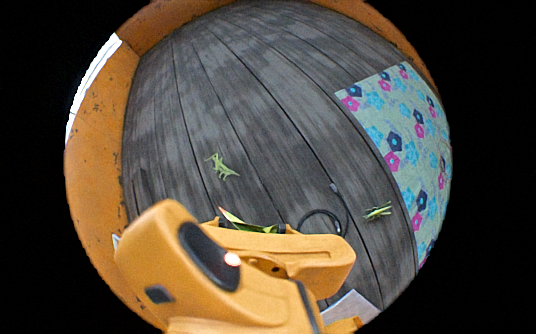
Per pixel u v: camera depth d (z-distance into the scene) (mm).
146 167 704
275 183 530
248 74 709
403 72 512
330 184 485
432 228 284
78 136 418
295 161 535
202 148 640
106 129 719
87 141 505
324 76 610
